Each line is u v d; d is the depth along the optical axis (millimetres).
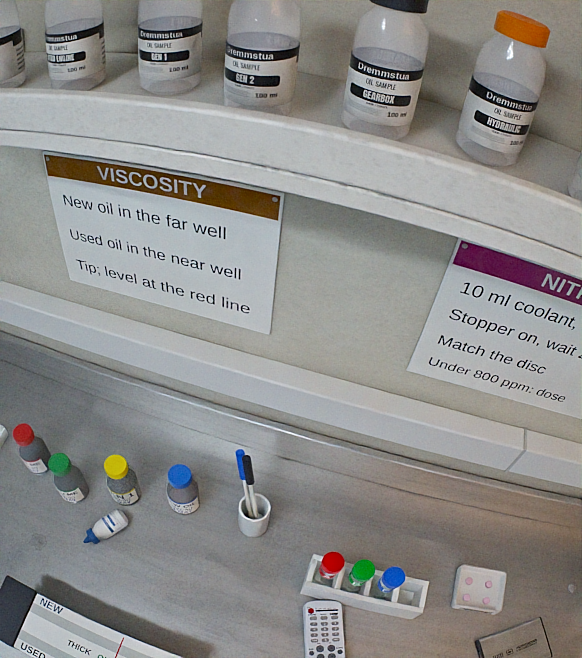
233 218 525
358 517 772
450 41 338
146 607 646
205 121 267
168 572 686
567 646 627
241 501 701
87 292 689
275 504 776
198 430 844
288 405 683
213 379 689
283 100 306
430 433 644
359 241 508
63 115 283
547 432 633
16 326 817
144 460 802
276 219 512
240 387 684
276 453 826
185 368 689
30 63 398
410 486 792
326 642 615
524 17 251
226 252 562
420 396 652
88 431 823
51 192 564
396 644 639
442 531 763
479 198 255
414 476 767
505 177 246
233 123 264
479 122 294
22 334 830
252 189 493
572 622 654
